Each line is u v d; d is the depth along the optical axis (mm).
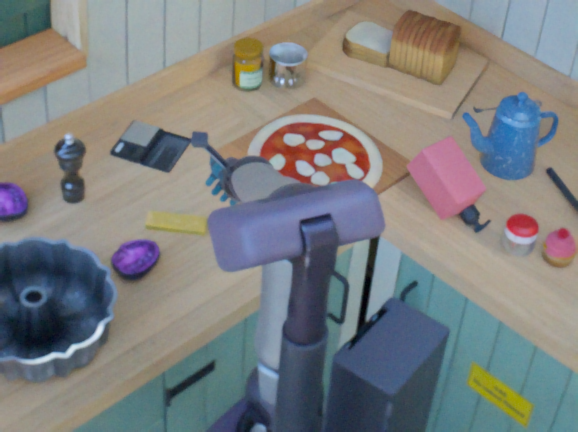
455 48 2365
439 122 2288
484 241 1997
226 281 1833
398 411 1316
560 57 2384
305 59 2306
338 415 1350
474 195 2001
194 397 1849
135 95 2174
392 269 2078
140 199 1976
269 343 1413
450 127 2278
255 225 1056
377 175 2084
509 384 1960
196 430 1908
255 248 1049
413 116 2295
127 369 1642
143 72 2187
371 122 2260
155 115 2189
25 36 2045
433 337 1352
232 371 1911
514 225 1955
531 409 1941
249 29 2388
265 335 1413
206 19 2267
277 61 2287
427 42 2318
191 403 1850
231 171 1664
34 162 2018
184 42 2245
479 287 1895
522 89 2425
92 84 2087
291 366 1165
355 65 2392
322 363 1178
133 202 1966
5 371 1536
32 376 1547
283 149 2120
